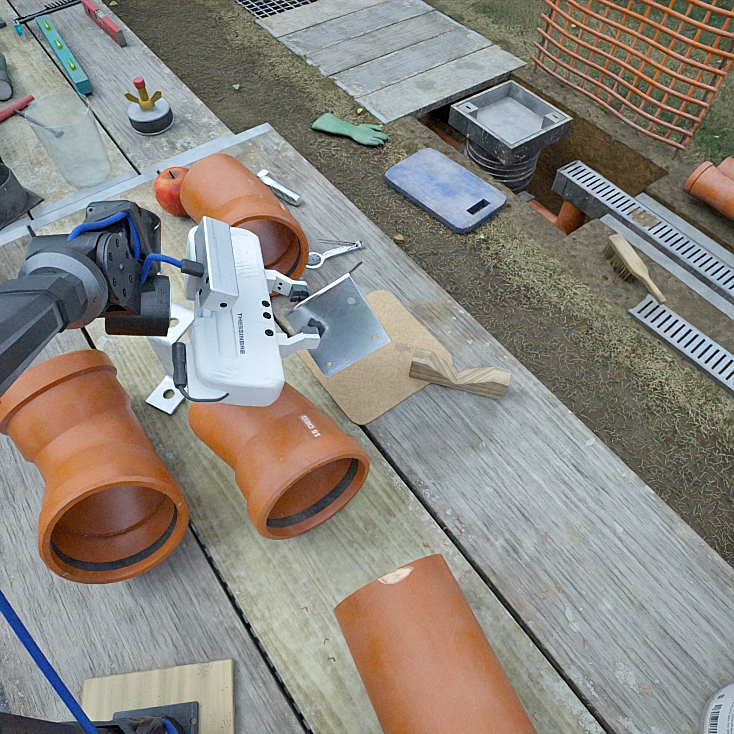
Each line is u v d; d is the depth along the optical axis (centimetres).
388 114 232.3
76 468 48.4
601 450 63.6
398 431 64.8
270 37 269.1
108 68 131.0
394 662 40.5
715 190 189.5
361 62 255.7
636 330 169.5
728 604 54.2
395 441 64.0
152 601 54.1
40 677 50.2
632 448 148.4
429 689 39.0
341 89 243.9
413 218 197.3
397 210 199.5
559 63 235.8
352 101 237.0
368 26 275.4
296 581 55.4
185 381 44.3
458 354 70.8
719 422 152.8
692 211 201.2
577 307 174.9
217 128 117.3
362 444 63.8
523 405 66.8
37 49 136.5
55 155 112.2
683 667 51.1
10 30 142.3
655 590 55.0
